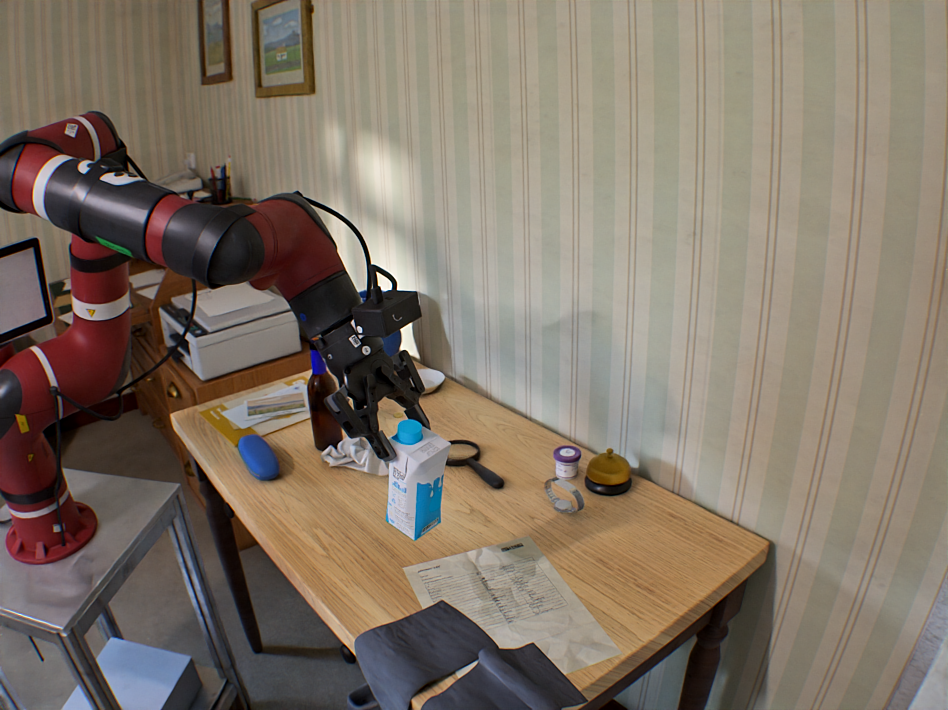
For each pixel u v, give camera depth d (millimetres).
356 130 1787
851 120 799
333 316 832
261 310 2119
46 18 2443
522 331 1470
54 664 1684
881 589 922
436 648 892
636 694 1473
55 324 2228
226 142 2604
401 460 857
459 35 1367
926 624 859
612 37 1073
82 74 2652
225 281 738
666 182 1081
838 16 760
